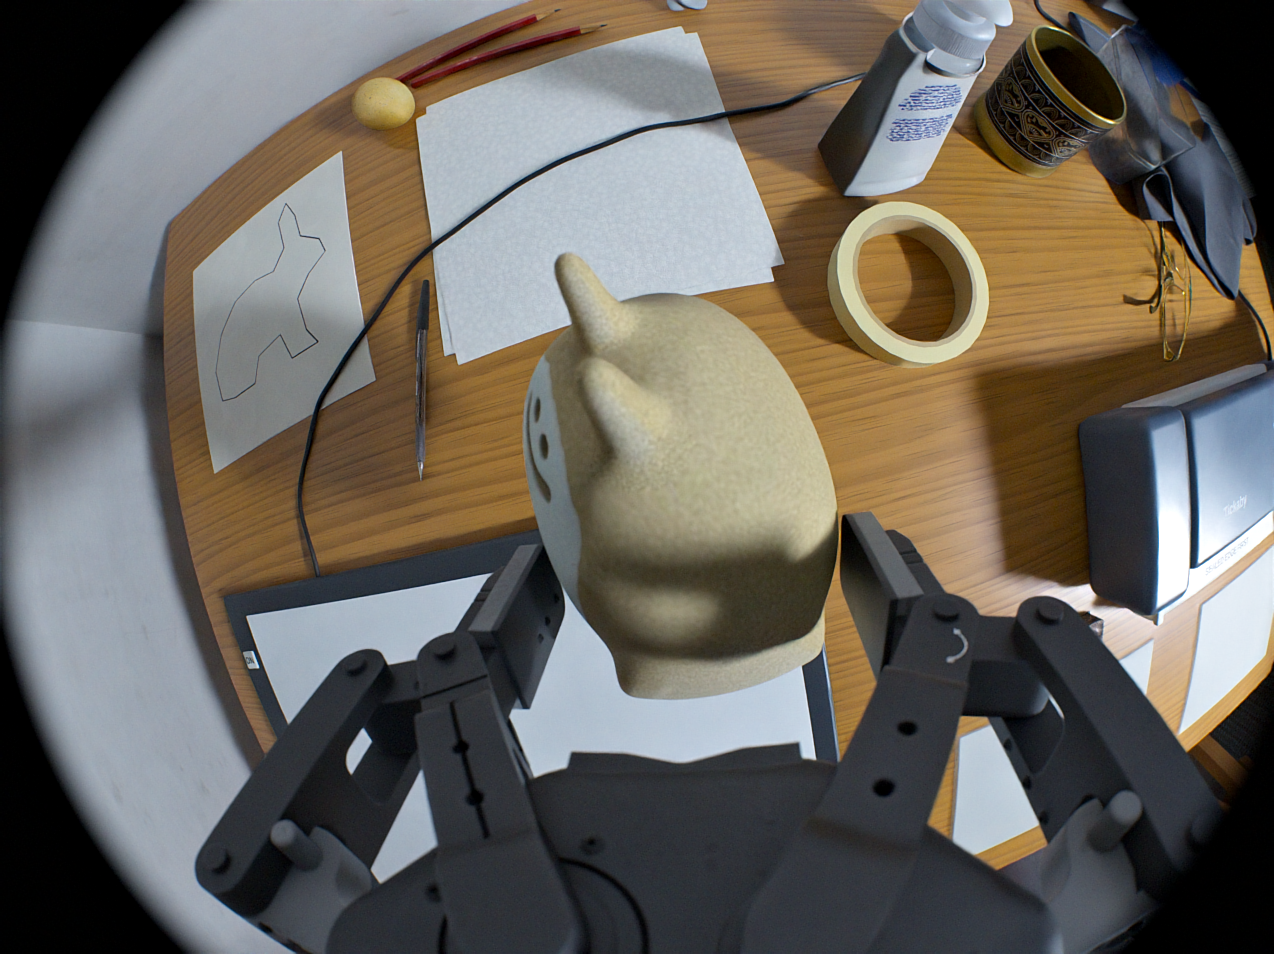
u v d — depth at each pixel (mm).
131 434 493
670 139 277
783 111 270
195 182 319
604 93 277
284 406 319
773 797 51
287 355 316
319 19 221
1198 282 236
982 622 74
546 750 307
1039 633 61
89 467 401
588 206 286
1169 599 195
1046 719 64
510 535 299
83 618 345
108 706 341
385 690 80
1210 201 210
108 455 442
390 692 81
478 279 296
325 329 311
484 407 304
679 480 80
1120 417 218
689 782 55
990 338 270
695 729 296
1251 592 244
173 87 187
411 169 296
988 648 68
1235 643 250
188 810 402
